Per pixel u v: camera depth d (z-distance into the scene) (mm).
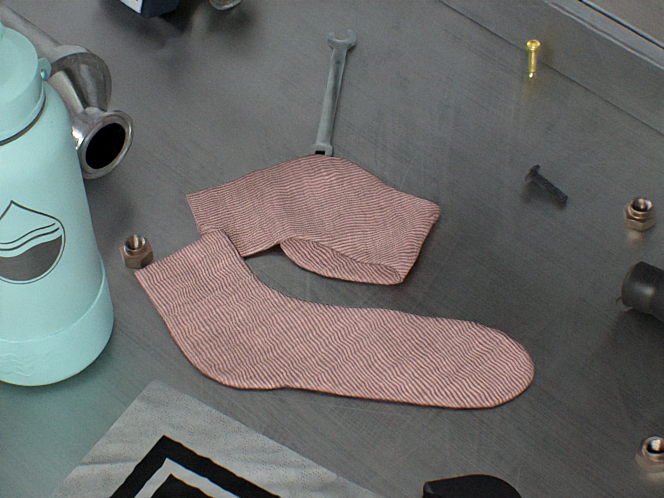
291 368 1180
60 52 1265
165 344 1203
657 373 1164
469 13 1378
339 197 1267
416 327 1194
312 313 1208
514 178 1278
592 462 1124
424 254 1238
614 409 1148
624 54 1275
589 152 1289
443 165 1289
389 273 1225
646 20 1013
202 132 1324
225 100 1344
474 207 1263
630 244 1233
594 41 1290
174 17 1405
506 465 1126
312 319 1204
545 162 1285
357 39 1377
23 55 1045
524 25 1338
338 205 1262
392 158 1297
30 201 1066
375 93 1339
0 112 1026
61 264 1115
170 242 1259
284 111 1333
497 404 1154
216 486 1128
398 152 1300
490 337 1186
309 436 1149
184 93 1351
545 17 1315
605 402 1152
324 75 1354
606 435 1136
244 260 1240
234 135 1321
